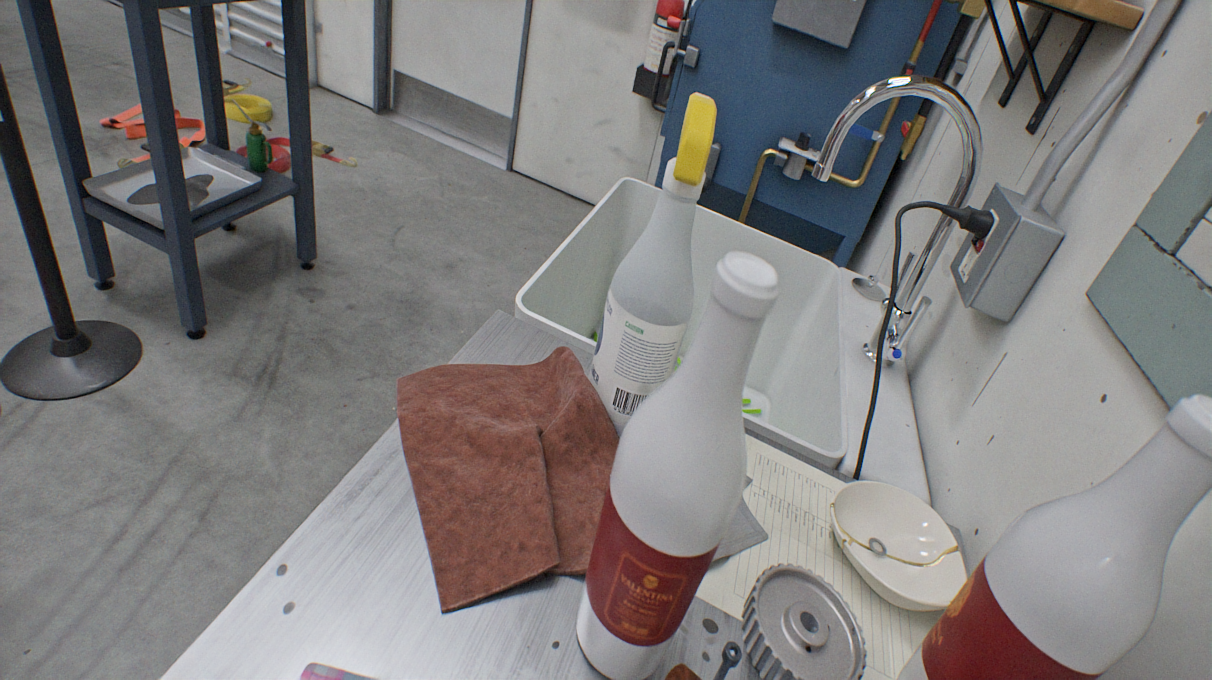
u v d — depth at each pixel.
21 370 1.544
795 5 1.279
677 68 1.471
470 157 3.304
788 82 1.401
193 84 3.103
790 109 1.423
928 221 1.104
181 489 1.439
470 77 3.253
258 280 2.081
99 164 2.357
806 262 1.208
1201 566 0.364
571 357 0.624
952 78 1.260
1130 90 0.603
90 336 1.662
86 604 1.206
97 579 1.245
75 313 1.762
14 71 2.732
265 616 0.397
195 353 1.765
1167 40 0.570
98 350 1.638
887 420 0.828
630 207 1.282
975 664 0.396
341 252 2.329
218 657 0.372
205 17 1.885
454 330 2.149
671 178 0.501
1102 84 0.660
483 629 0.427
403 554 0.454
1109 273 0.529
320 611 0.408
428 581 0.443
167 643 1.191
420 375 0.602
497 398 0.596
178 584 1.278
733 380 0.313
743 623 0.477
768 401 1.333
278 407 1.695
